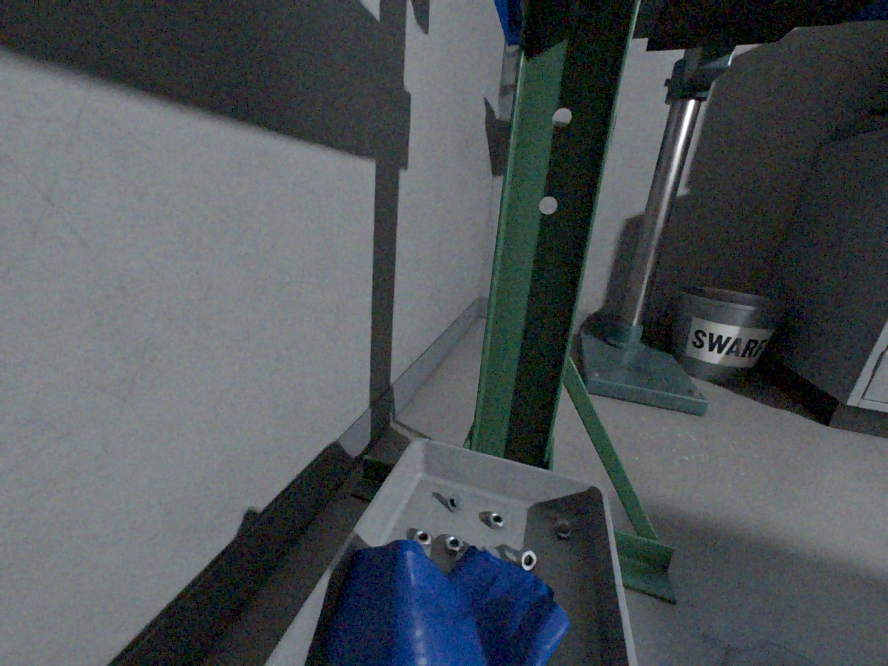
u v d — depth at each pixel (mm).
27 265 228
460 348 1360
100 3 242
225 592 429
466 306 1496
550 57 427
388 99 613
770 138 1274
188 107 302
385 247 696
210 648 423
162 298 307
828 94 1207
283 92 395
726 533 636
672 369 1184
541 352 523
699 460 823
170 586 364
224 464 402
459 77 944
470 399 1008
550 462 525
